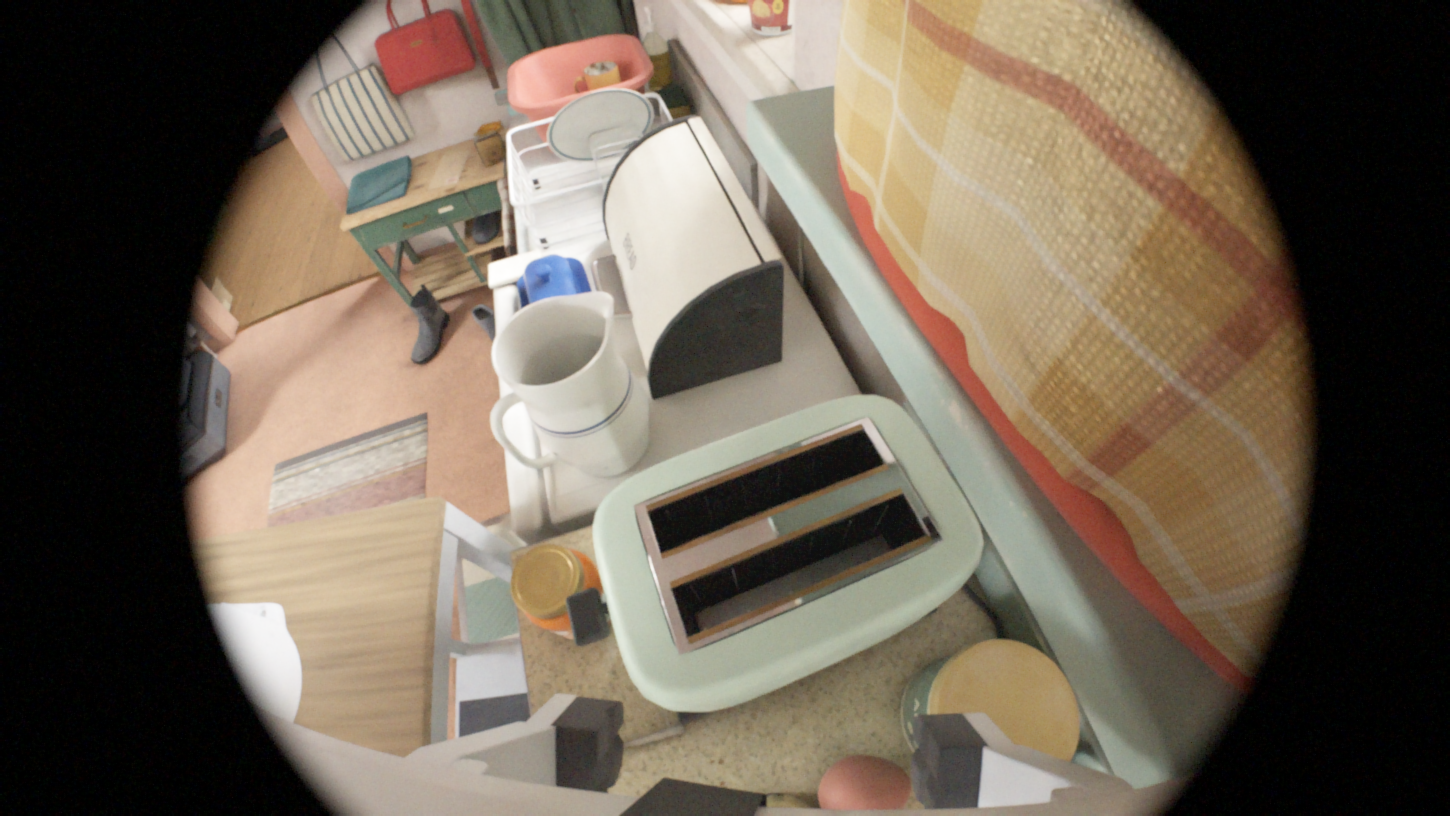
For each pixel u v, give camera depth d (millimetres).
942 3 74
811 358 670
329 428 1725
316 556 501
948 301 110
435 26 1372
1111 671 85
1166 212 55
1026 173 77
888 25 99
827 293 722
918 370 127
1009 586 443
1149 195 56
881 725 438
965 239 95
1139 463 76
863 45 110
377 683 433
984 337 100
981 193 86
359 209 1592
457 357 1863
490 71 1590
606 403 480
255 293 2194
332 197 1753
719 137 977
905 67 92
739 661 299
